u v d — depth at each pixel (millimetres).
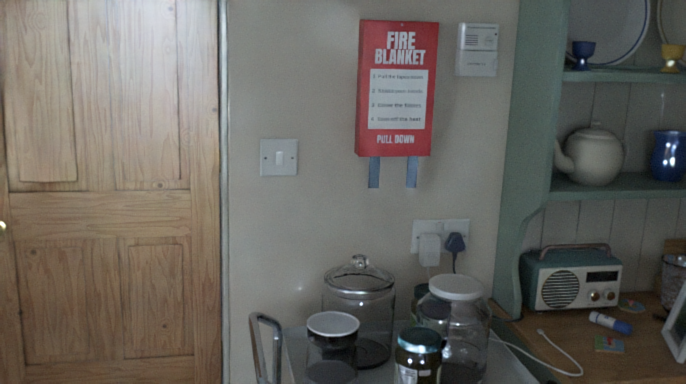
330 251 1614
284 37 1467
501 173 1650
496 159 1638
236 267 1578
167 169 2471
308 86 1504
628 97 1646
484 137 1617
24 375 2555
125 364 2624
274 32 1460
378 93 1492
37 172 2384
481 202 1659
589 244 1639
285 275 1607
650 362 1420
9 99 2312
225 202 1634
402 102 1508
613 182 1578
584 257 1653
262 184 1540
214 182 2512
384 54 1473
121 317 2582
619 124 1659
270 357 1653
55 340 2550
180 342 2650
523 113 1537
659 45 1627
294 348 1553
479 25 1513
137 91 2382
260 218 1559
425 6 1510
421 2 1506
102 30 2305
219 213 2607
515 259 1607
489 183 1650
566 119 1628
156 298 2586
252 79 1476
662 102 1668
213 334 2663
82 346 2576
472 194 1649
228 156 1587
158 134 2433
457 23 1534
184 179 2499
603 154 1498
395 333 1644
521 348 1565
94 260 2498
